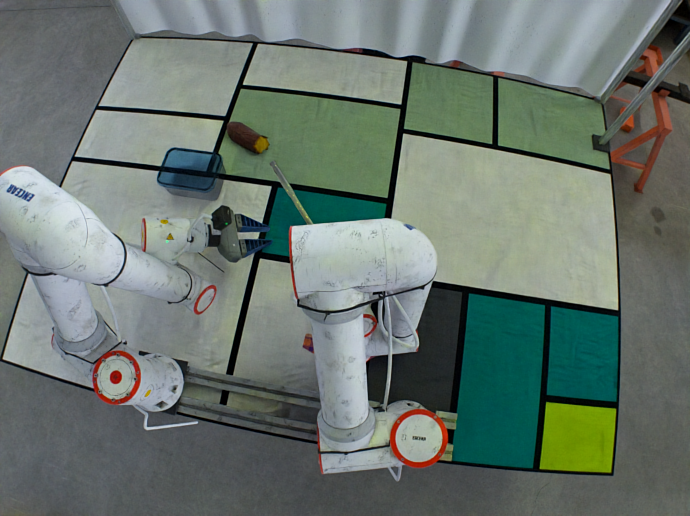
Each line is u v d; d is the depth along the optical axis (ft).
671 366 6.392
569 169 4.279
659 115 5.891
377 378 3.583
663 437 6.005
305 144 4.312
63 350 2.715
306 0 4.193
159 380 3.045
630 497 5.708
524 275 3.893
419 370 3.608
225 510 5.681
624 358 6.448
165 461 5.880
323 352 2.328
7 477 5.640
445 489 5.826
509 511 5.706
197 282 3.031
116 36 8.617
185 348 3.636
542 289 3.851
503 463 3.354
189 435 6.020
